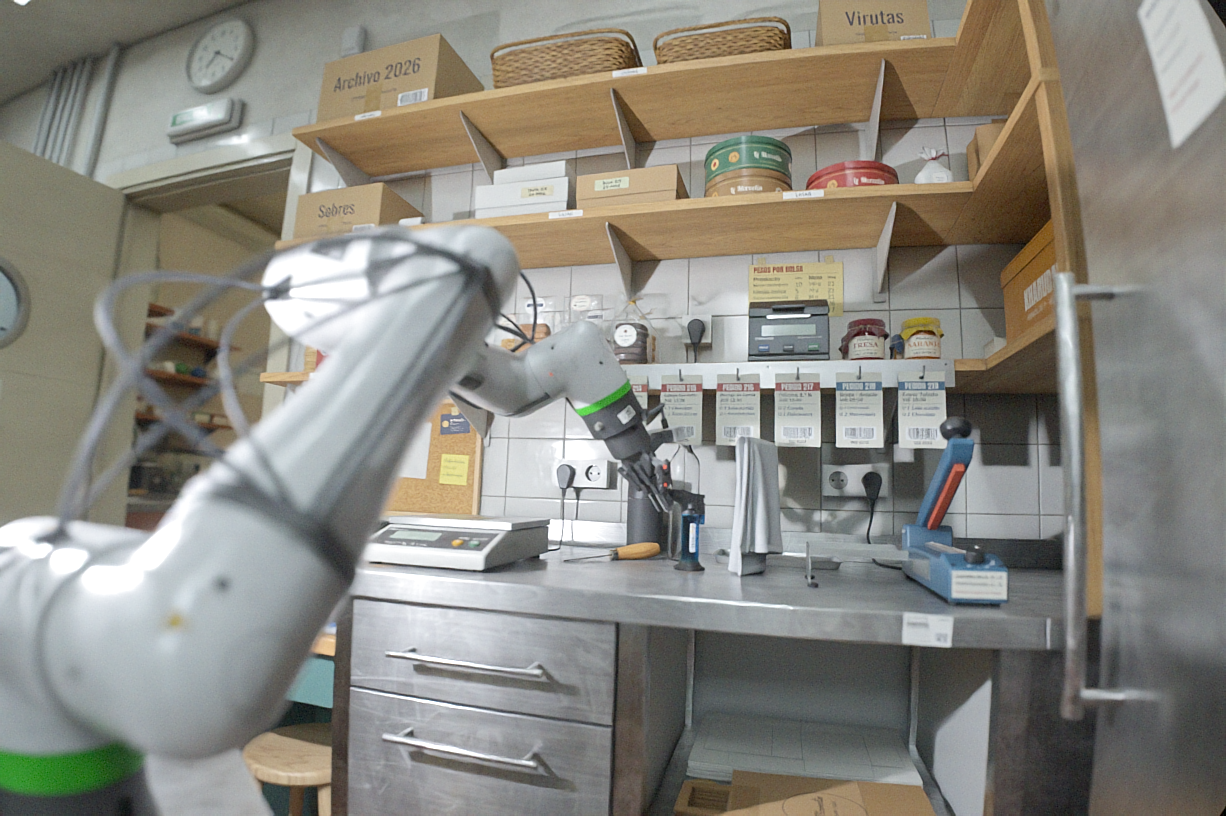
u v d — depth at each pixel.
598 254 1.522
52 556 0.372
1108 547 0.616
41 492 1.871
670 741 1.161
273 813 1.461
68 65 2.359
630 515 1.369
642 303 1.547
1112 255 0.606
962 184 1.116
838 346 1.407
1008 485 1.276
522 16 1.755
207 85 2.042
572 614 0.859
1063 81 0.685
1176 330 0.495
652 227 1.354
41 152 2.319
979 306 1.333
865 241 1.375
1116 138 0.576
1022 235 1.278
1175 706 0.466
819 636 0.770
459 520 1.082
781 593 0.882
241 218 4.576
